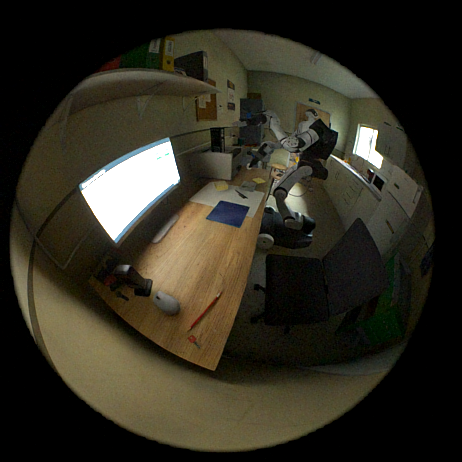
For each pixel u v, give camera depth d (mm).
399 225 384
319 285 666
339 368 322
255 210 720
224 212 710
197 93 565
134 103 331
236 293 431
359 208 1183
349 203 1456
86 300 302
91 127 213
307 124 549
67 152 167
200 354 298
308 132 506
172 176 621
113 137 364
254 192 853
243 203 766
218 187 854
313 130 482
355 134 1208
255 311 1018
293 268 771
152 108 460
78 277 372
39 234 137
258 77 1339
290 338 820
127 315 359
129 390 67
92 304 324
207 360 285
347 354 523
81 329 127
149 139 589
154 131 589
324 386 150
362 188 1045
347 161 1867
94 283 426
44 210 150
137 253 547
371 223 899
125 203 407
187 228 641
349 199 1452
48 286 102
